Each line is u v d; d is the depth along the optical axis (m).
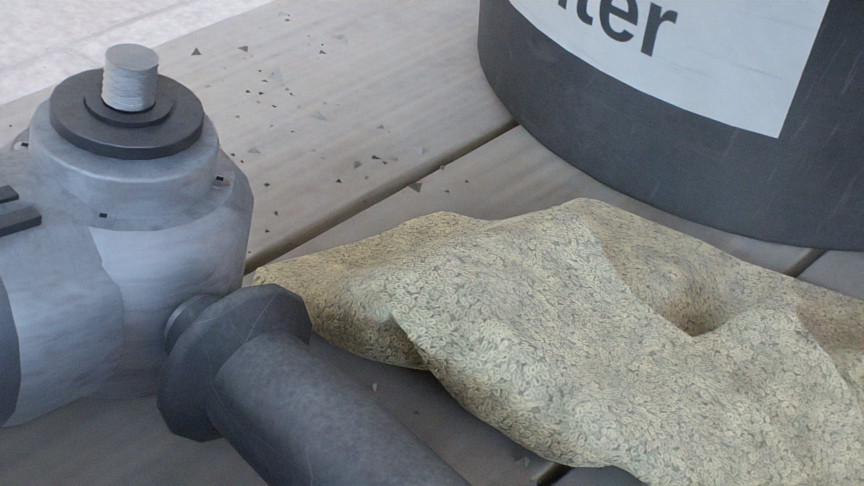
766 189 0.580
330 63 0.649
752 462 0.471
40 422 0.455
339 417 0.398
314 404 0.401
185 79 0.619
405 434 0.399
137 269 0.423
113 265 0.421
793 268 0.594
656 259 0.538
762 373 0.495
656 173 0.591
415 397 0.492
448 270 0.473
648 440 0.459
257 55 0.644
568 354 0.473
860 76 0.545
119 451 0.451
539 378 0.462
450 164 0.604
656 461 0.458
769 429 0.478
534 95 0.616
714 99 0.562
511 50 0.623
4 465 0.439
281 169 0.581
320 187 0.576
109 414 0.463
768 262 0.588
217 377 0.415
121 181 0.420
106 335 0.426
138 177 0.422
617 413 0.461
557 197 0.598
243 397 0.409
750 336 0.503
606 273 0.509
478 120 0.633
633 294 0.508
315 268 0.519
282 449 0.400
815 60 0.542
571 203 0.570
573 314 0.489
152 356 0.442
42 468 0.441
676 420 0.467
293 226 0.554
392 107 0.630
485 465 0.473
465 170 0.602
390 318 0.467
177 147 0.427
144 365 0.443
